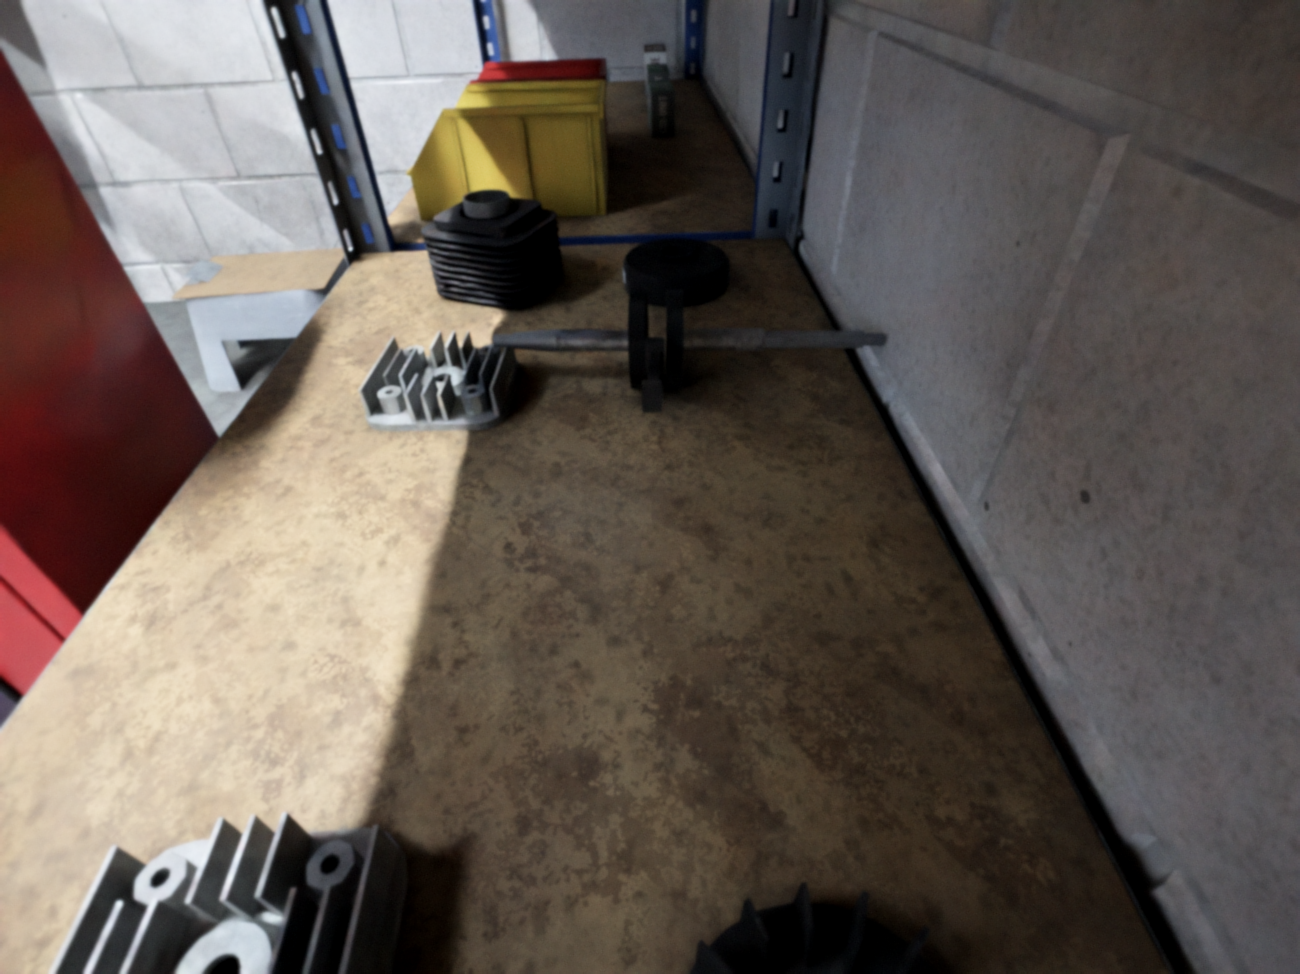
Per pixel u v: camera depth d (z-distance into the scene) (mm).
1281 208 192
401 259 728
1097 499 274
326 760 292
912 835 263
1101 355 268
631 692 315
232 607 359
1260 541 201
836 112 587
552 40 1500
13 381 396
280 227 1749
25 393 404
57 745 299
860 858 257
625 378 529
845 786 278
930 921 240
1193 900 237
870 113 508
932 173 409
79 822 272
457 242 604
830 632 339
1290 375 190
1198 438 222
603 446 462
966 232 371
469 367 493
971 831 264
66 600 420
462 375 510
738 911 244
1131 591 256
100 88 1523
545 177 792
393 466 450
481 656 332
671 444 462
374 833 239
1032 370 324
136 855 262
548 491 427
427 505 419
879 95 488
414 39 1486
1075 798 272
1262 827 204
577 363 549
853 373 529
